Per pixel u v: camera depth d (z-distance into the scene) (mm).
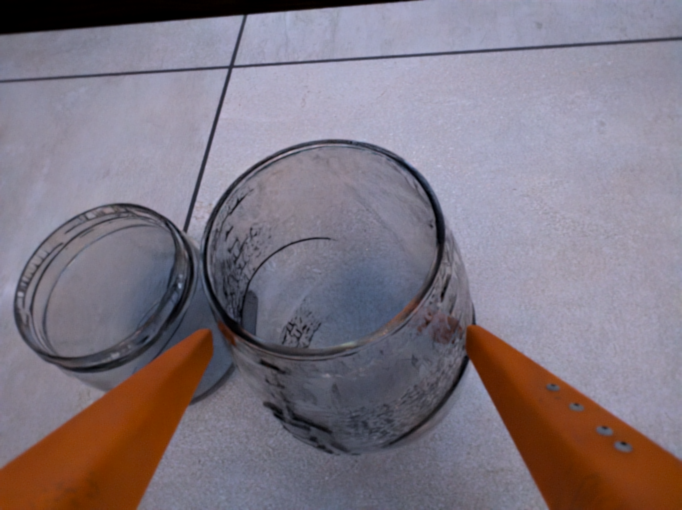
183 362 125
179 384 119
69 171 402
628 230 302
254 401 289
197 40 456
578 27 389
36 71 472
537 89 366
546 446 93
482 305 294
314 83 406
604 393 261
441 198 334
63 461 81
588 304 285
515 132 351
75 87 452
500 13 410
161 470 278
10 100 458
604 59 370
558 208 317
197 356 134
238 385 295
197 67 438
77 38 487
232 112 405
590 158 331
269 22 452
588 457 82
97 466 81
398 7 434
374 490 257
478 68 385
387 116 376
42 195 394
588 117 347
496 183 333
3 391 317
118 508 86
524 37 393
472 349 144
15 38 504
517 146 345
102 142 412
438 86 383
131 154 400
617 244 299
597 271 293
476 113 364
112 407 100
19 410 309
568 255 301
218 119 403
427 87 384
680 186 311
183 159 388
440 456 259
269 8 699
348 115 383
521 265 303
